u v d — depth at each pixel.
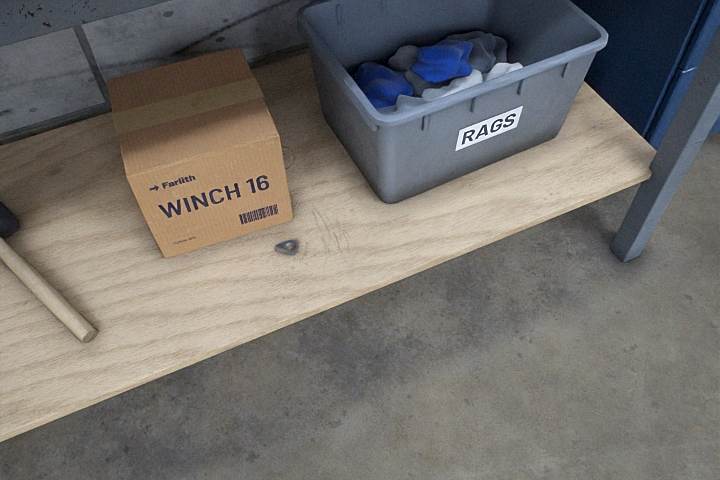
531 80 0.996
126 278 1.019
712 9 1.078
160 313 0.980
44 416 0.886
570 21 1.063
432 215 1.081
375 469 1.070
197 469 1.076
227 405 1.142
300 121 1.224
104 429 1.120
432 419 1.118
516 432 1.101
